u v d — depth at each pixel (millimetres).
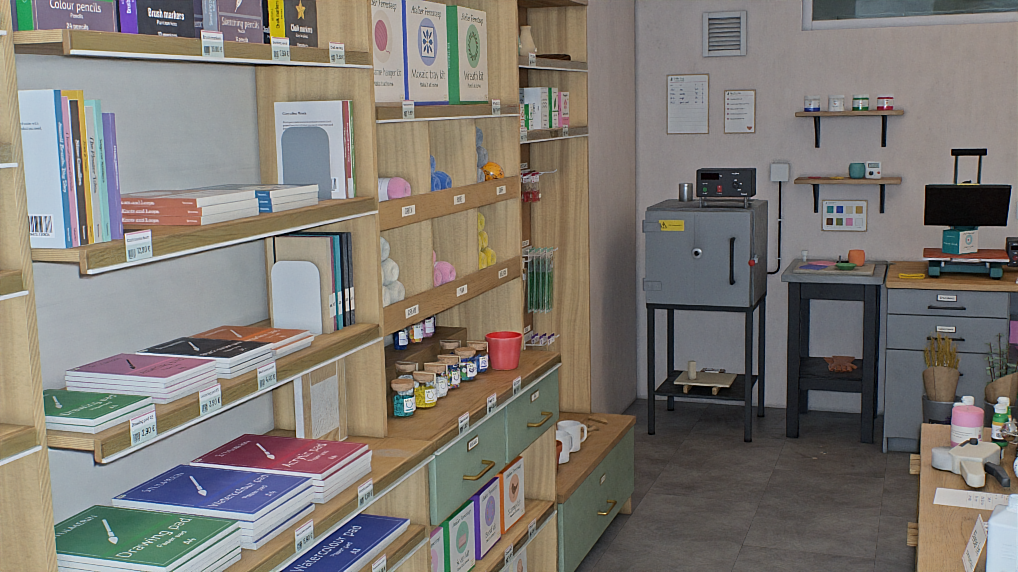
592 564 4094
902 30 5629
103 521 1983
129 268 2254
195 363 2056
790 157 5899
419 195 2825
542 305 4471
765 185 5963
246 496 2098
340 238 2581
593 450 4092
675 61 6026
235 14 2198
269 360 2250
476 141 3306
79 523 1976
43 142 1707
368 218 2607
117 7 1978
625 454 4404
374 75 2707
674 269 5452
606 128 5596
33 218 1734
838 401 5999
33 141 1713
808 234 5925
